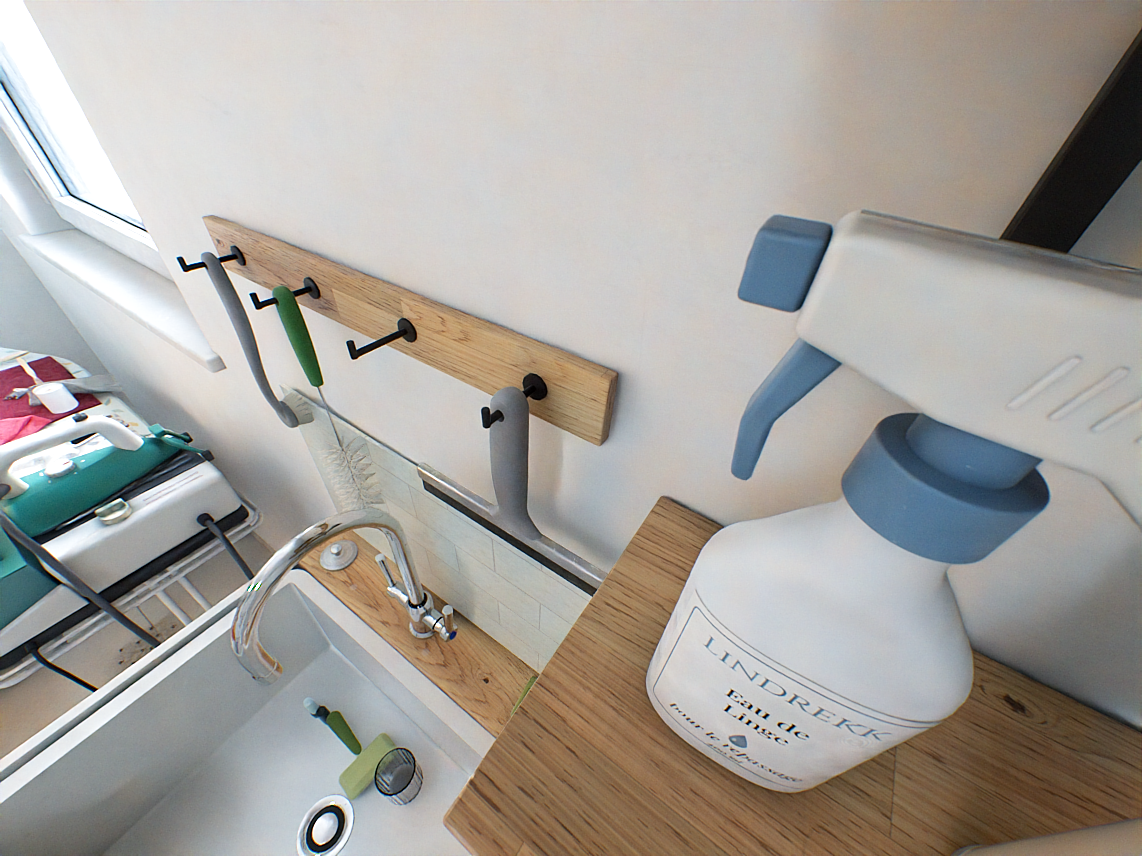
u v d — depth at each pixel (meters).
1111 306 0.067
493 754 0.201
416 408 0.487
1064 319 0.070
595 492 0.384
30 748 0.590
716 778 0.199
